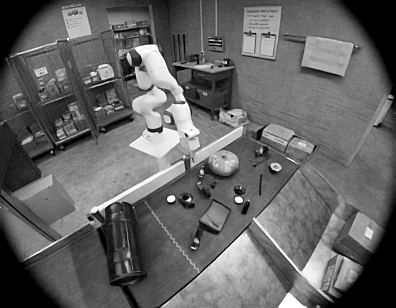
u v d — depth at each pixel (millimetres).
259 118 2874
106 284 543
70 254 627
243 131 2776
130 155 2426
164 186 947
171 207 831
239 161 1072
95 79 2694
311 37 1611
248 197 852
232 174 987
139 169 2186
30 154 2265
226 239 687
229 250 657
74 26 2409
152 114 1138
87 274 567
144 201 865
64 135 2466
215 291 562
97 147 2633
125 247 545
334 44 1456
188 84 3455
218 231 691
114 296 510
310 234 784
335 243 718
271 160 1061
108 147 2615
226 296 560
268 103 2599
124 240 565
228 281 592
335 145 2002
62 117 2861
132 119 3218
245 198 849
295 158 1299
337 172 1915
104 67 2705
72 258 614
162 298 513
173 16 3306
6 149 320
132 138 2781
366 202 1508
